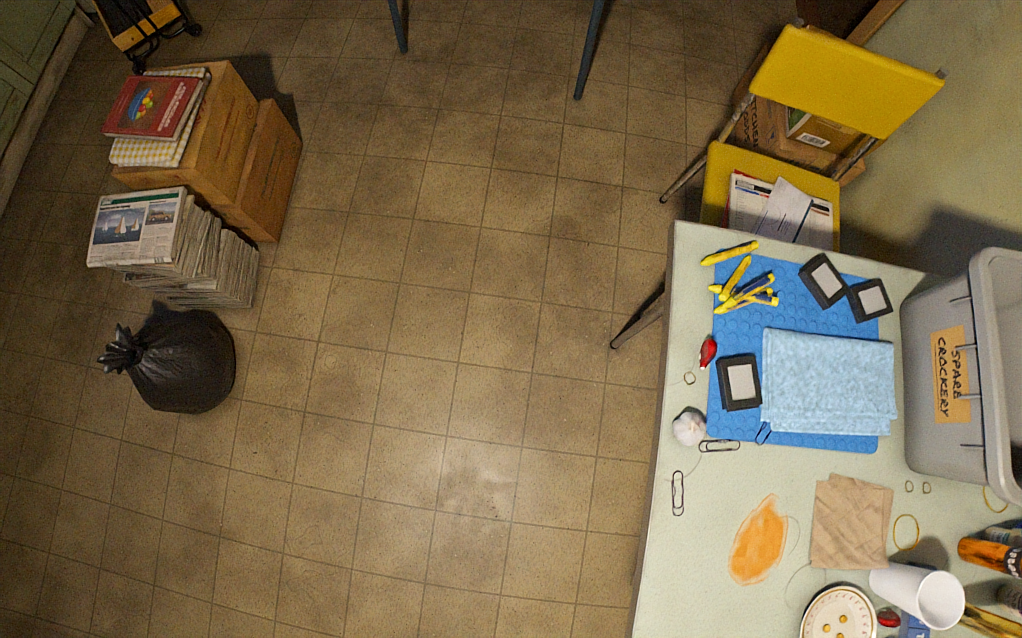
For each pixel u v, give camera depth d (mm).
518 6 1779
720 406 716
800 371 713
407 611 1335
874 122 908
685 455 705
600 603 1344
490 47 1730
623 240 1571
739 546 676
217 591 1331
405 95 1682
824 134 1240
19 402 1440
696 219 1590
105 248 1081
